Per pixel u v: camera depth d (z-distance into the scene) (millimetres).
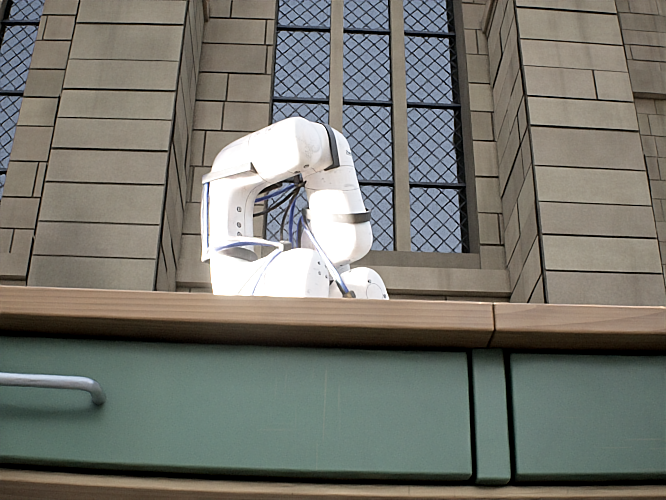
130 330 881
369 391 872
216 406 859
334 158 1480
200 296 873
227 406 860
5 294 865
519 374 886
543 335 879
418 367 885
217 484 844
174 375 871
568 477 849
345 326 868
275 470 836
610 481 870
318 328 871
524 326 874
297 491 845
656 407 876
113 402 856
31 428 840
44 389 858
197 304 869
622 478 855
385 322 870
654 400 879
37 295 866
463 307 880
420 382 879
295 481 868
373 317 871
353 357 887
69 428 842
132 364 874
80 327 878
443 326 870
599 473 845
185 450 839
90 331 885
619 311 885
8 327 882
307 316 869
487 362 894
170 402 859
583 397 878
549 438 858
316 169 1491
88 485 839
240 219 1466
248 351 885
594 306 886
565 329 874
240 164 1452
